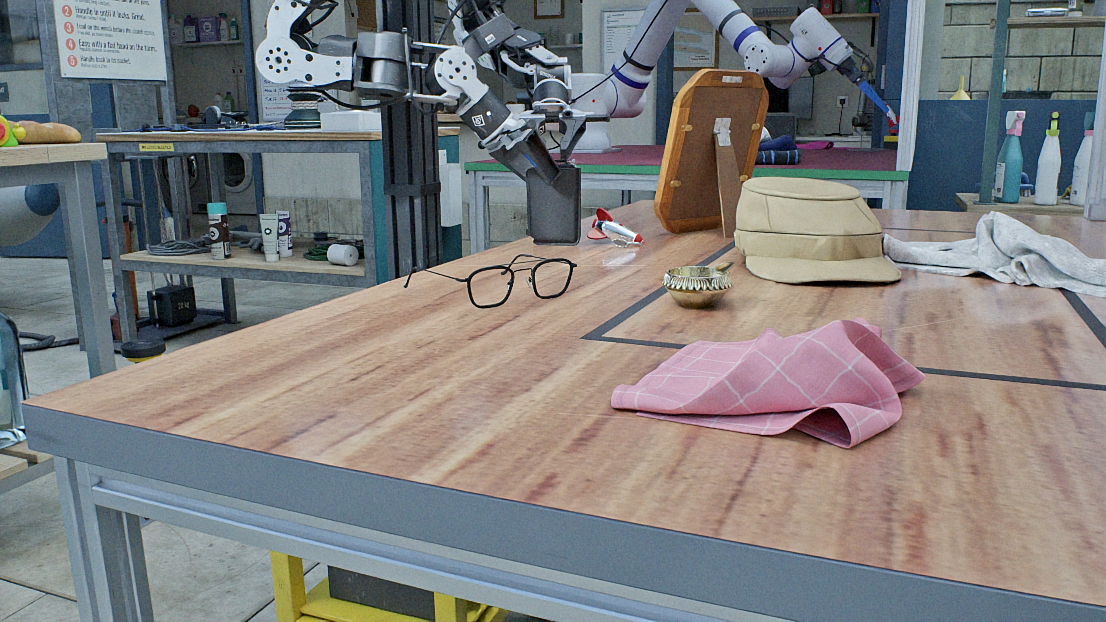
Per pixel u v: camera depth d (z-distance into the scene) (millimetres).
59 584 1619
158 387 578
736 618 383
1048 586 324
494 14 1473
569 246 1180
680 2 2990
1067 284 864
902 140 2112
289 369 618
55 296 4304
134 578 591
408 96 1083
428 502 427
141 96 3417
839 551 354
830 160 2604
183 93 8499
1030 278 890
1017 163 2335
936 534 367
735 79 1225
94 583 573
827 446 466
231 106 8080
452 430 496
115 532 583
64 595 1585
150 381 591
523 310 798
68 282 4674
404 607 1261
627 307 807
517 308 807
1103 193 1435
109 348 1770
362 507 445
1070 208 2256
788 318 758
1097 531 365
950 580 332
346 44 1060
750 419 504
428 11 1199
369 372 609
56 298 4255
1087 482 415
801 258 943
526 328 731
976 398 541
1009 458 446
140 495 539
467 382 585
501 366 622
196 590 1603
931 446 464
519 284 920
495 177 2619
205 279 4719
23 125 1683
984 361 621
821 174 2208
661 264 1034
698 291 781
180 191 3666
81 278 1719
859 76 2552
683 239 1237
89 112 3189
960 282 911
